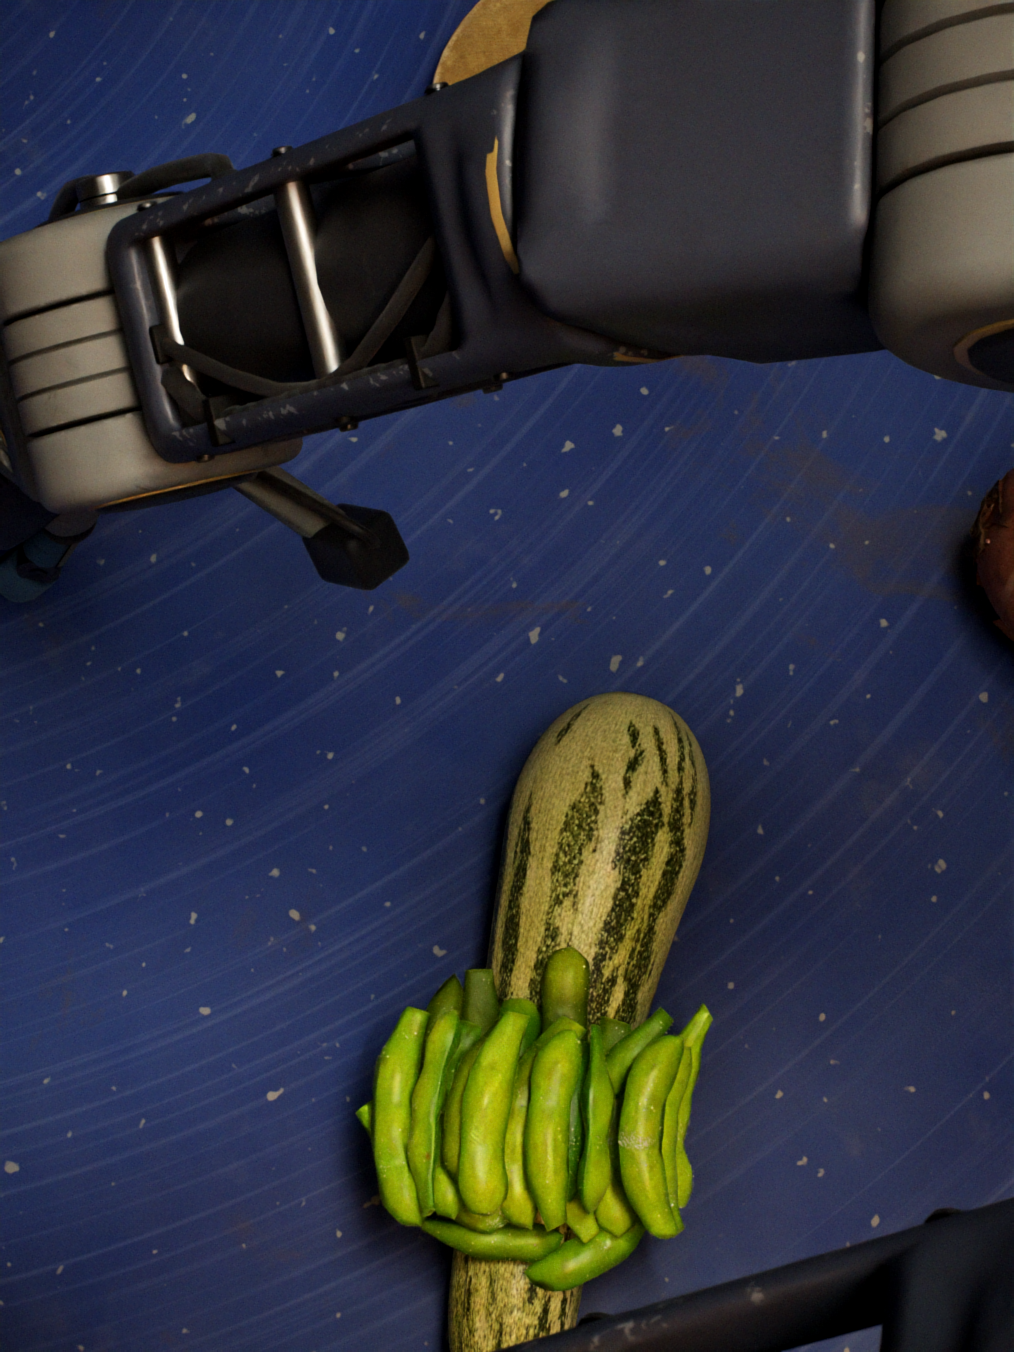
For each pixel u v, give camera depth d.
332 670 1.127
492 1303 1.016
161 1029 1.090
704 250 0.653
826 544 1.132
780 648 1.121
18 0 1.221
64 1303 1.062
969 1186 1.057
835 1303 0.401
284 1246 1.064
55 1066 1.088
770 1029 1.078
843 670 1.117
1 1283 1.065
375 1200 1.067
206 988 1.094
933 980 1.080
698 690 1.117
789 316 0.669
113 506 0.869
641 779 1.045
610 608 1.129
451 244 0.712
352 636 1.131
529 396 1.156
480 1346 1.015
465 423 1.154
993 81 0.606
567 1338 0.431
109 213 0.846
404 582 1.136
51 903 1.106
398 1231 1.064
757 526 1.136
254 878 1.105
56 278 0.848
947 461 1.139
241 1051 1.086
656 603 1.129
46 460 0.863
